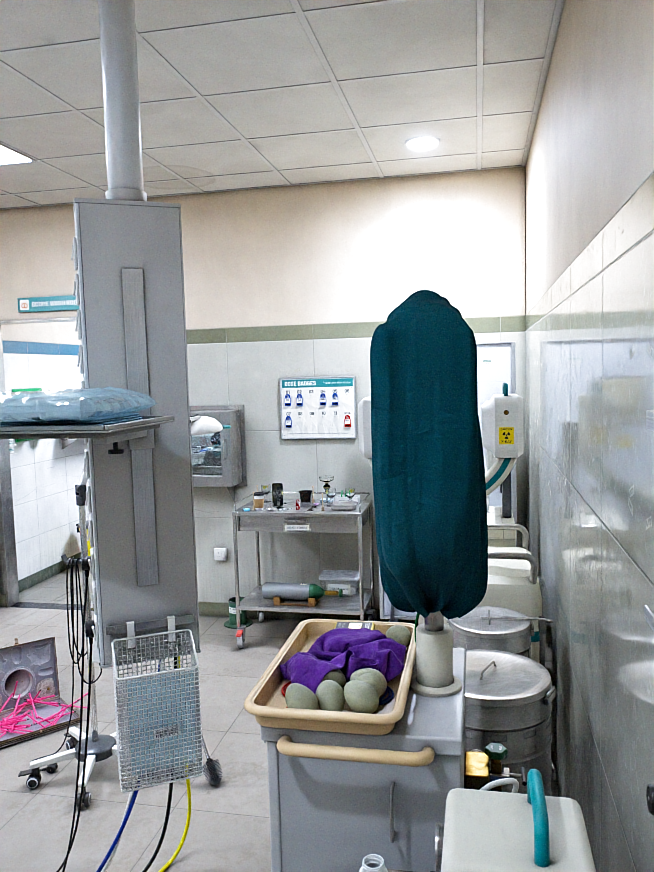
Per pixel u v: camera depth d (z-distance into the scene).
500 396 2.918
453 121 3.534
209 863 2.471
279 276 4.713
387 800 1.395
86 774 2.851
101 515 2.122
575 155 2.167
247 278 4.758
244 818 2.717
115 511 2.135
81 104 3.183
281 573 4.886
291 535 4.848
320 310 4.678
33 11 2.370
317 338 4.692
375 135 3.711
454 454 1.319
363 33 2.589
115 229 2.080
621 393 1.478
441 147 3.942
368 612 4.665
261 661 4.199
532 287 3.907
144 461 2.147
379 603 4.766
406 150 3.978
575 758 2.265
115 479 2.129
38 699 3.665
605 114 1.660
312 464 4.775
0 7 2.339
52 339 6.187
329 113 3.378
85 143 3.710
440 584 1.400
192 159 4.034
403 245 4.534
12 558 5.384
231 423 4.674
